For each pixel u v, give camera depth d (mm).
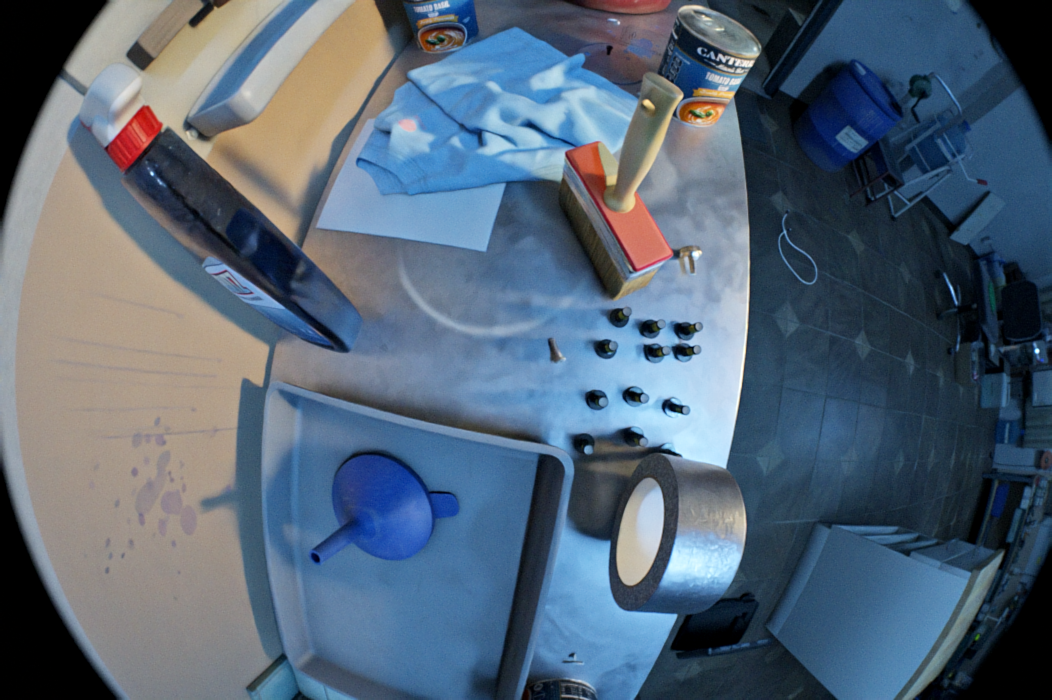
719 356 264
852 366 1115
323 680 189
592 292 271
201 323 180
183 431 163
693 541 144
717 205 280
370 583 239
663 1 295
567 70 288
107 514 65
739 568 1026
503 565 242
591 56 306
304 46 121
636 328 267
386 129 268
